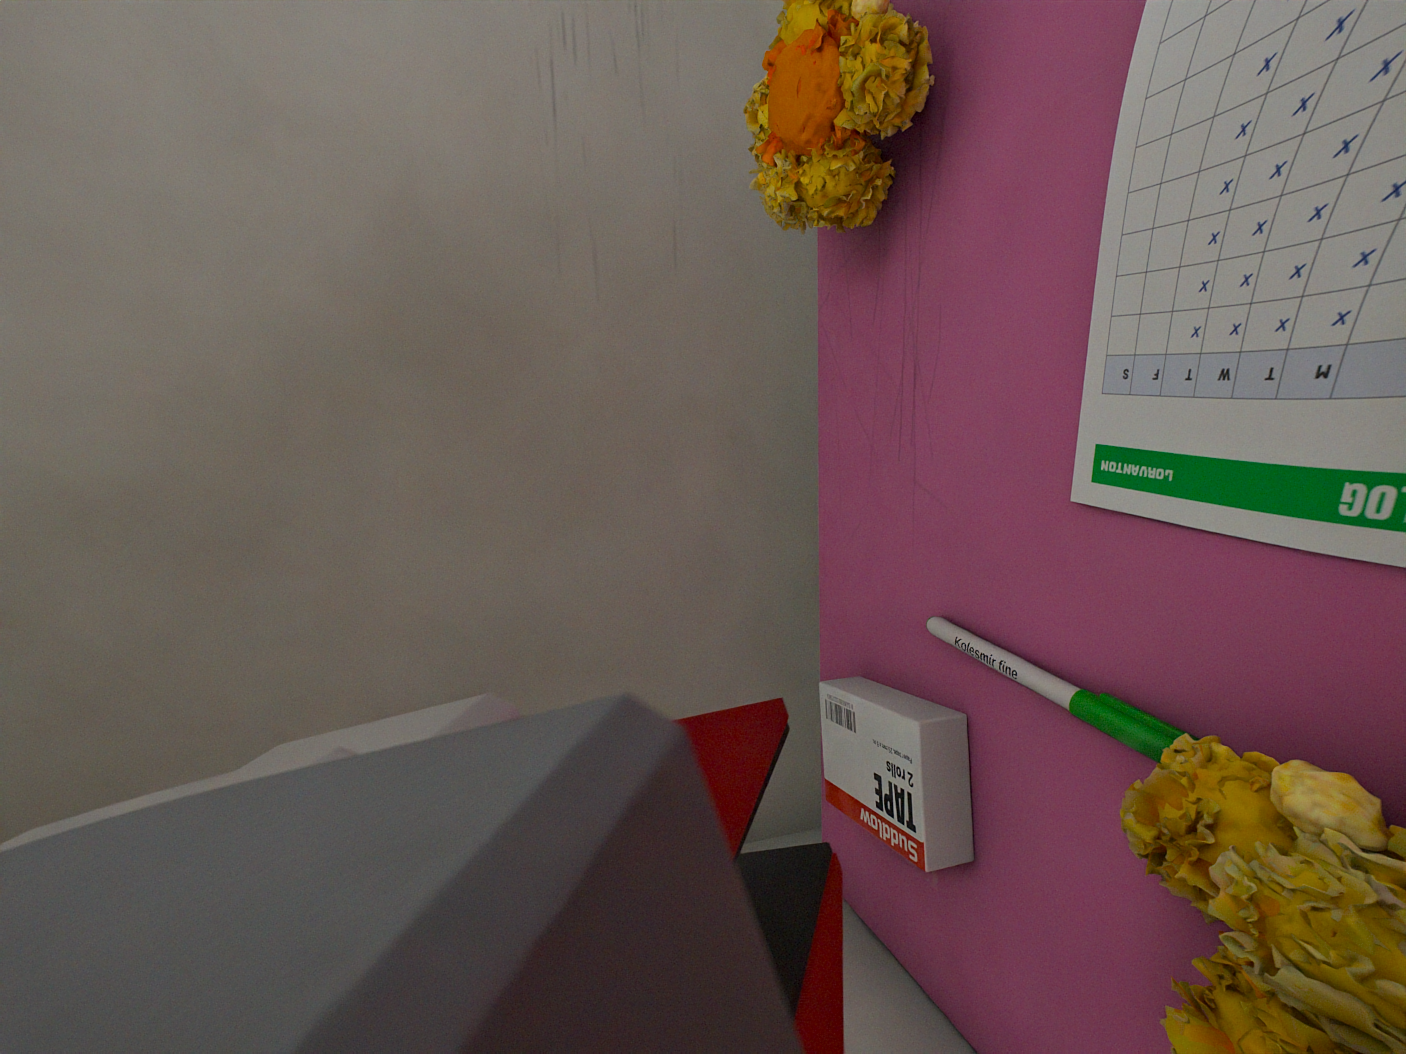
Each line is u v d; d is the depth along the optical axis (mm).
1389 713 200
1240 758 231
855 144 350
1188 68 236
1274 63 217
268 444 434
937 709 363
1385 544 195
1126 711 259
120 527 416
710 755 76
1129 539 263
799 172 367
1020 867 326
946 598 363
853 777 405
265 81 418
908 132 369
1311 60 211
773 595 552
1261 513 218
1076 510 284
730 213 511
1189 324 235
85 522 412
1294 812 185
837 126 342
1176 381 240
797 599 559
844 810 417
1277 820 197
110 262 405
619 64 476
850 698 402
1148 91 247
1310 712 213
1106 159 263
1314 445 206
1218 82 228
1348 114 203
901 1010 398
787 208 375
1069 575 289
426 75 441
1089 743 285
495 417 474
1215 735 238
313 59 424
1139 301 251
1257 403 218
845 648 462
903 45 315
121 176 404
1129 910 274
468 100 450
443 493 468
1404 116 196
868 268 411
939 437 361
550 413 485
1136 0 255
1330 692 209
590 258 483
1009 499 318
